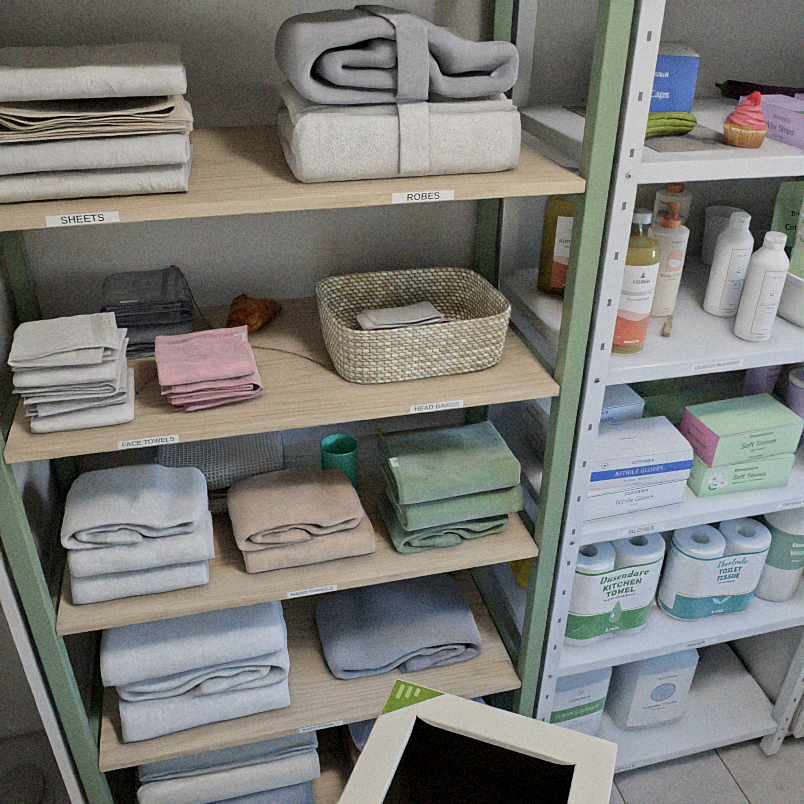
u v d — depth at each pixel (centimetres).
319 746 191.5
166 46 114.3
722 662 216.2
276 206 101.7
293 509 136.4
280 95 118.3
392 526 144.8
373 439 175.1
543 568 147.2
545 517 140.8
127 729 147.2
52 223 95.8
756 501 154.4
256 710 153.5
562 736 119.8
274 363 132.9
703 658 217.4
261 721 154.4
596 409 131.3
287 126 115.5
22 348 109.9
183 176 100.7
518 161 112.0
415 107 105.1
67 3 124.8
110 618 128.9
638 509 150.2
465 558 142.5
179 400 116.5
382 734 119.8
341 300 141.3
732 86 150.4
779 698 197.2
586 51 149.4
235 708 151.8
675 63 127.6
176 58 113.1
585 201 111.9
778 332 141.2
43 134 93.9
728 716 201.1
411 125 105.3
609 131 107.4
